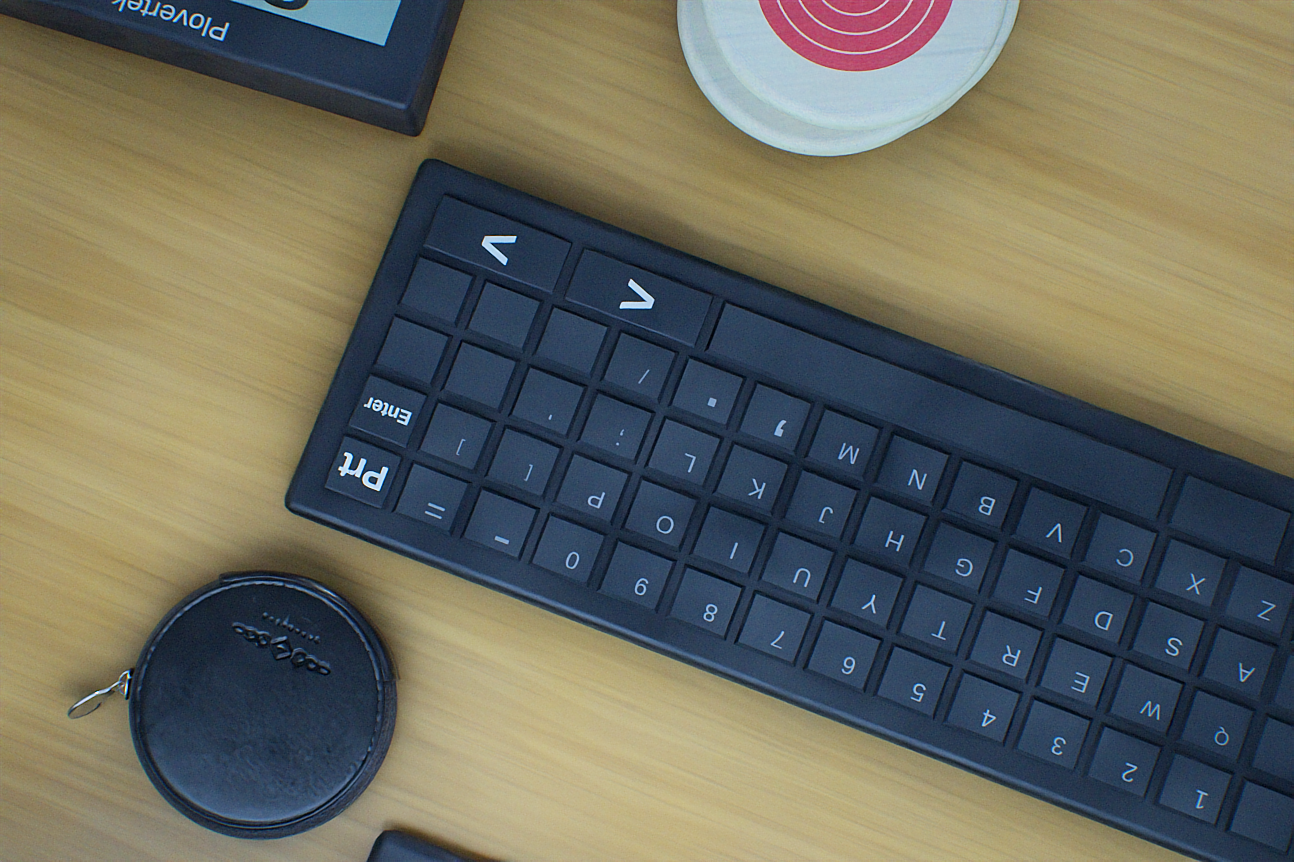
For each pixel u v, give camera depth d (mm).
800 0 760
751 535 769
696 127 803
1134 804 759
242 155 802
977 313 794
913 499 772
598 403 774
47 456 788
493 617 781
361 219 799
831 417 774
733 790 773
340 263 797
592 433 773
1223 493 770
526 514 770
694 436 773
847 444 773
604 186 800
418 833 772
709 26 761
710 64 786
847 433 773
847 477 773
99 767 775
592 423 774
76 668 779
